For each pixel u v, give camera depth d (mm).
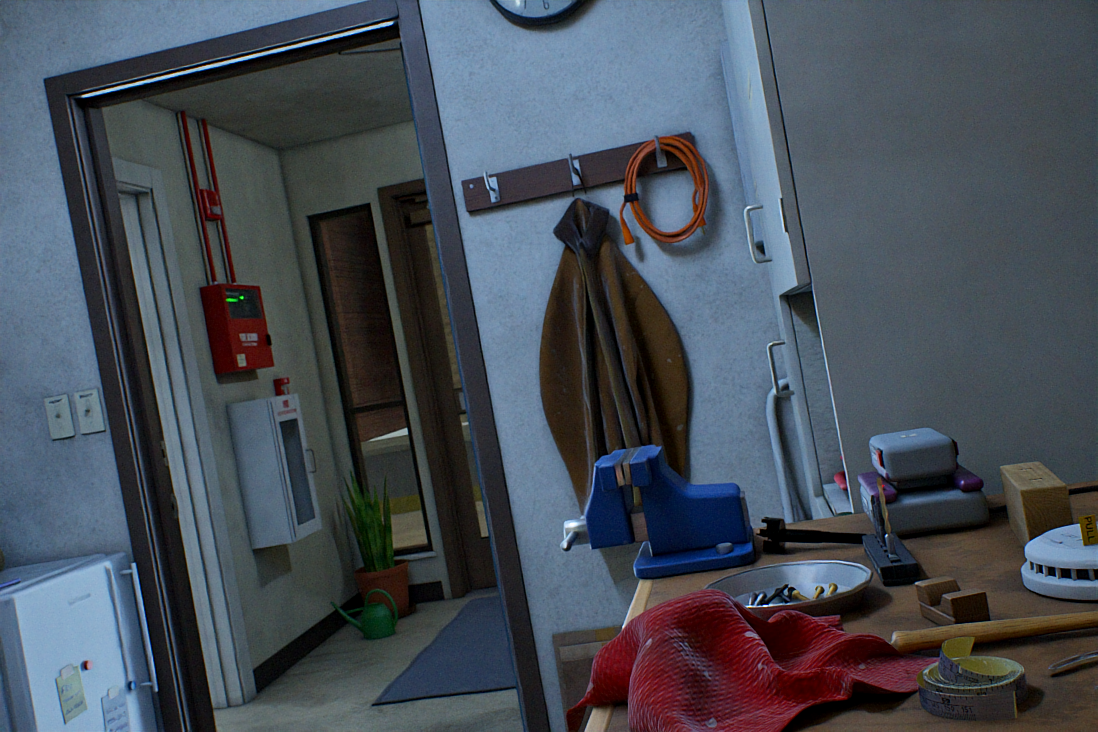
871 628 835
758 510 2591
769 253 1993
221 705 4243
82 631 2628
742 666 729
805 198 1333
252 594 4467
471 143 2678
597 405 2547
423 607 5402
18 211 2905
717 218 2580
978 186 1297
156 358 4244
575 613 2681
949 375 1312
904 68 1306
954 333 1309
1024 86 1284
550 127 2642
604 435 2550
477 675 4030
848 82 1318
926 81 1303
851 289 1328
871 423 1330
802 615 784
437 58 2685
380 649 4713
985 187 1296
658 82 2591
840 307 1331
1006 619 801
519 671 2701
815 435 1948
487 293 2687
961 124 1298
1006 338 1299
